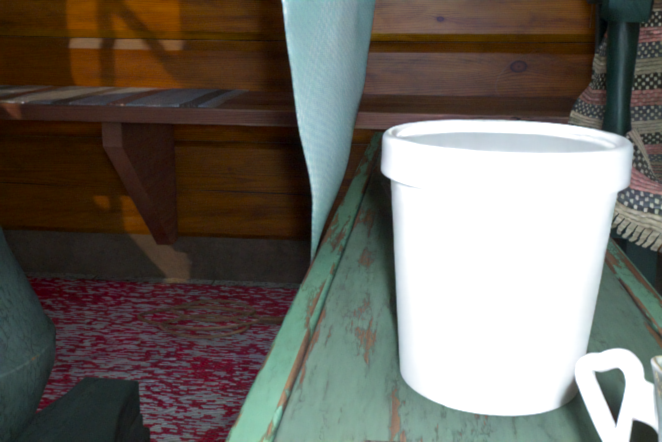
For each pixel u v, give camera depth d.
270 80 1.799
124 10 1.791
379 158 1.043
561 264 0.344
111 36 1.817
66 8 1.803
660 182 0.848
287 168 1.847
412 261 0.368
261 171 1.855
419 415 0.366
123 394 1.073
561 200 0.333
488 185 0.327
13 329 0.660
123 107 1.466
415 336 0.379
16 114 1.489
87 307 1.734
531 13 1.706
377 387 0.393
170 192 1.835
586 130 0.402
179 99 1.561
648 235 0.830
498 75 1.746
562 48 1.723
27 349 0.673
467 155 0.328
